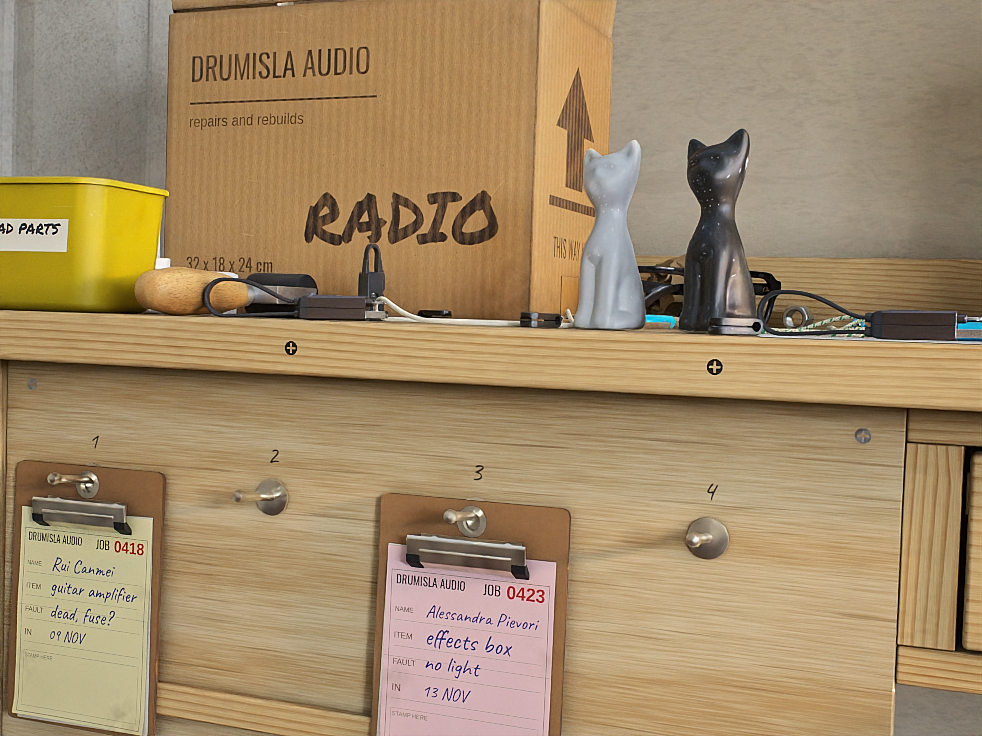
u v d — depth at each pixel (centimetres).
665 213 124.1
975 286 110.4
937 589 60.4
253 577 74.3
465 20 89.7
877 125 116.7
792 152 119.5
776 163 120.1
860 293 113.9
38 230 78.9
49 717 78.5
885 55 116.2
